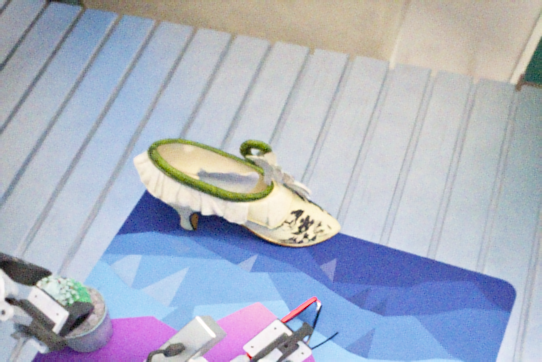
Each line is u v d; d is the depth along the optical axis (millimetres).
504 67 1497
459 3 1378
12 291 498
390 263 714
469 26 1422
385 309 688
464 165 777
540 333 675
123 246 726
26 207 753
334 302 692
